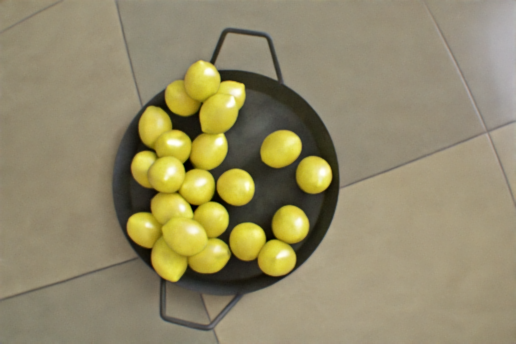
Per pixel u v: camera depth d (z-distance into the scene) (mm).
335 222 810
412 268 787
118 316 794
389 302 778
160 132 801
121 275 808
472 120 832
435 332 762
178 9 904
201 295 796
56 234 828
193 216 772
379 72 858
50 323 795
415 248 794
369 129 838
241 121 850
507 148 819
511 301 763
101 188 841
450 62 856
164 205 751
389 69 858
